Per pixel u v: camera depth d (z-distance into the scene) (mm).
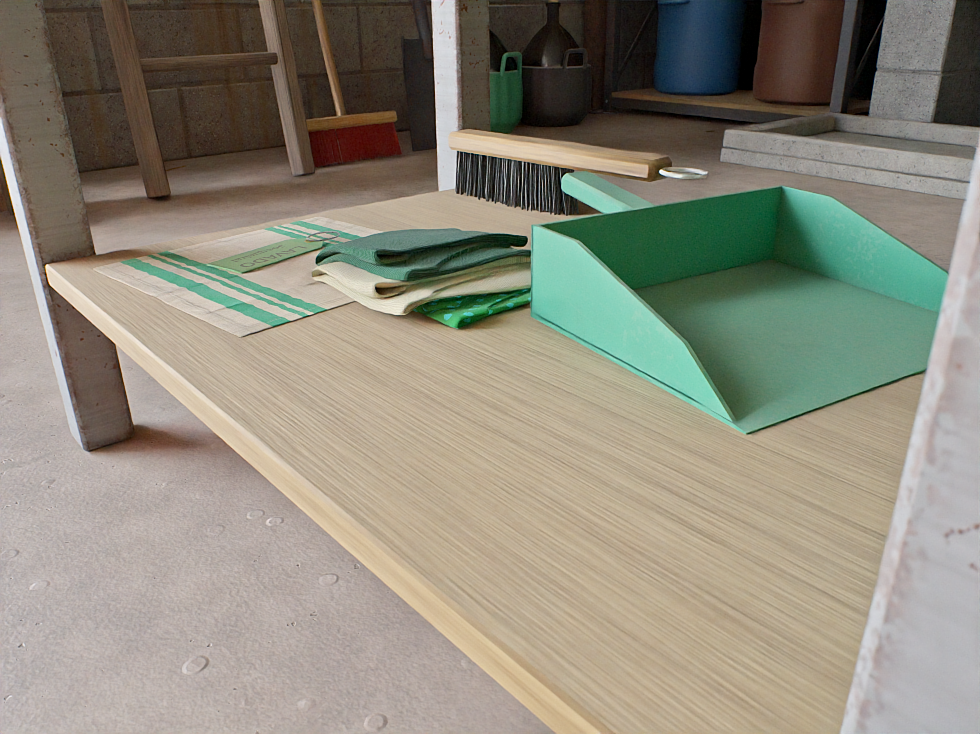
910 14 2211
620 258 581
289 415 430
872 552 317
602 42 3089
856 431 407
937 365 132
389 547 324
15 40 630
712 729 240
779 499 352
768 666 263
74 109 2070
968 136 2141
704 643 273
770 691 253
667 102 2923
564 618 285
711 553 318
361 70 2572
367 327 546
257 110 2389
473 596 296
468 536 330
